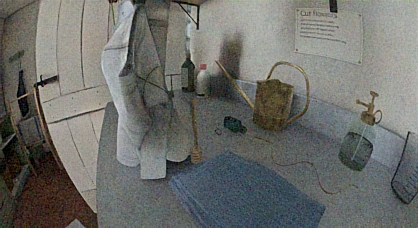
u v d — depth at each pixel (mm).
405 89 104
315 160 240
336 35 245
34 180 635
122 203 146
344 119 278
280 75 439
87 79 545
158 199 165
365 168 186
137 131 153
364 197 124
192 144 251
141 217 134
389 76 145
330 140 312
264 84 334
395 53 107
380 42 139
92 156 674
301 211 133
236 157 241
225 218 136
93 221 673
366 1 119
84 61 500
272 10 378
